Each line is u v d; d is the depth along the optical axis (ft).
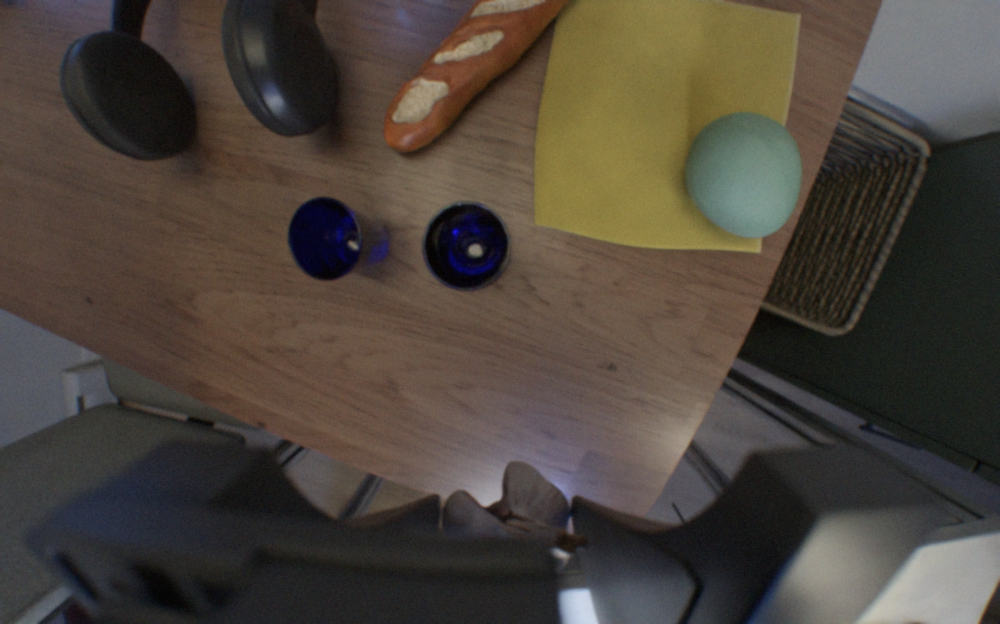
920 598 0.732
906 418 1.208
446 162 0.680
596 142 0.645
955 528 0.713
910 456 3.224
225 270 0.773
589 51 0.605
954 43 0.901
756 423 3.279
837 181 1.655
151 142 0.587
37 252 0.812
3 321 2.555
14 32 0.670
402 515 0.292
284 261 0.755
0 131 0.736
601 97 0.623
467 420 0.807
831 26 0.551
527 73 0.628
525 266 0.716
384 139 0.678
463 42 0.549
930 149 1.396
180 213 0.749
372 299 0.758
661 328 0.722
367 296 0.758
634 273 0.701
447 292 0.741
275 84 0.478
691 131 0.622
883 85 1.197
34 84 0.699
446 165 0.682
